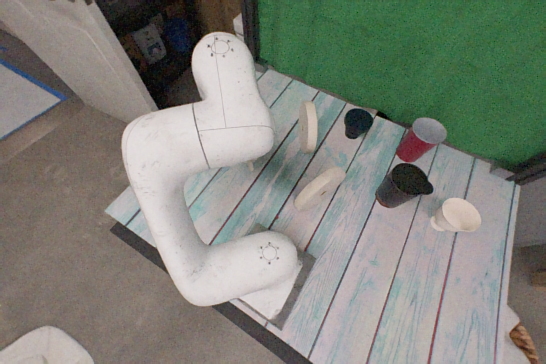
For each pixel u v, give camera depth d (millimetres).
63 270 1325
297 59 857
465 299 578
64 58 1351
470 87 627
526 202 1083
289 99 862
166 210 268
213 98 261
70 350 1160
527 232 1211
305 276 580
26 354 1157
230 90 259
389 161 751
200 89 309
